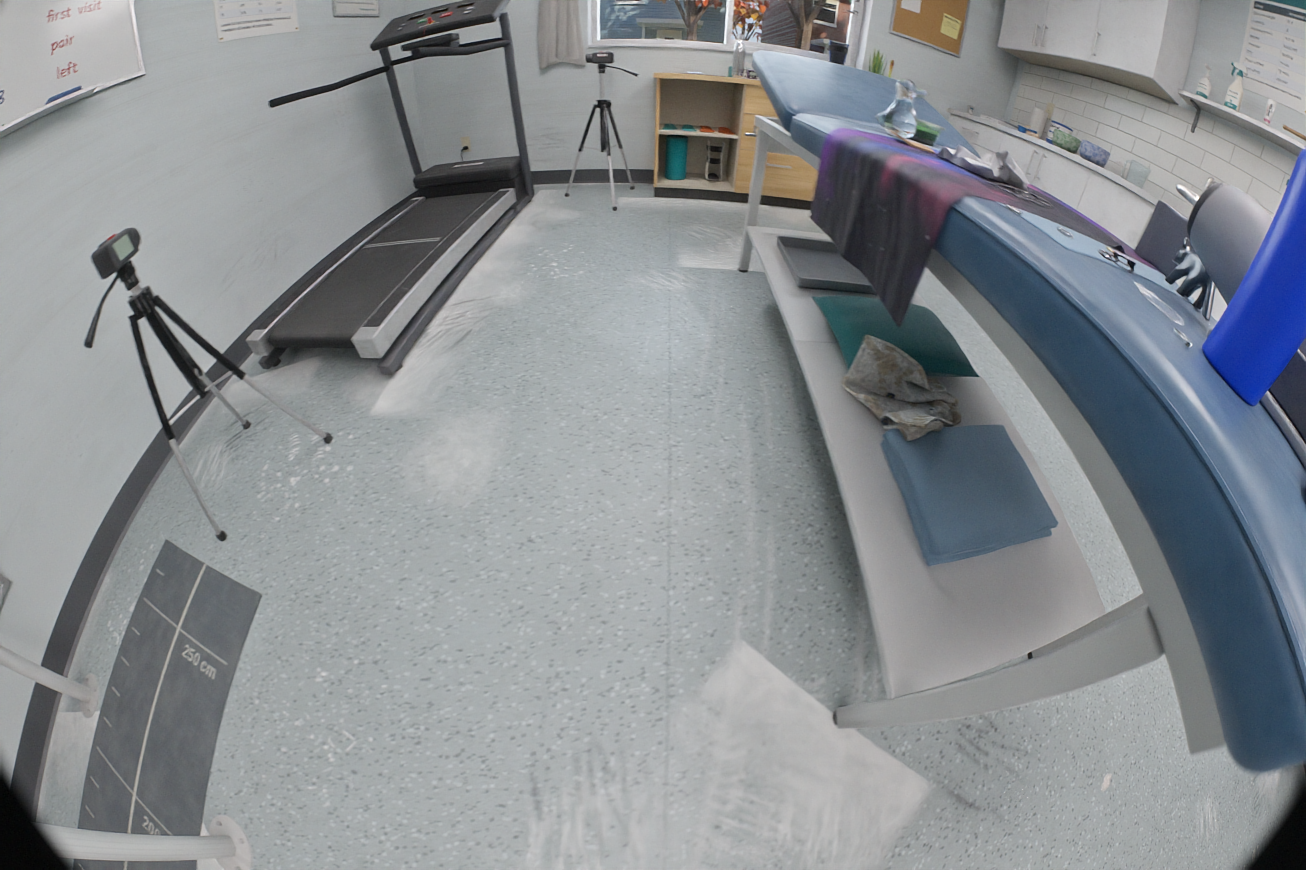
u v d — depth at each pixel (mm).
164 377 747
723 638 640
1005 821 273
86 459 400
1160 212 280
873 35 1781
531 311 1388
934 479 594
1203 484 82
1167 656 82
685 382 1142
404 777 389
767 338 1311
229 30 620
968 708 250
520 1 1727
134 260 568
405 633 592
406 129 1796
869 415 769
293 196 1306
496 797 399
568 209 2189
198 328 898
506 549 753
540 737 491
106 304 479
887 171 434
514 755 461
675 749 490
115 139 360
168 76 463
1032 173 1392
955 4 1482
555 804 405
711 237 1919
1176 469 102
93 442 435
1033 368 266
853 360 818
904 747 450
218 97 723
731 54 1990
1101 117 1122
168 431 492
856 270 1265
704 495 873
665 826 387
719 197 2365
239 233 1039
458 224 1648
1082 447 205
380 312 1085
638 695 561
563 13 1777
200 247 854
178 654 371
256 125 967
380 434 947
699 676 588
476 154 2438
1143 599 297
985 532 510
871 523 588
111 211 432
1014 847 221
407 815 336
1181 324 161
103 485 455
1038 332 226
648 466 927
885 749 455
